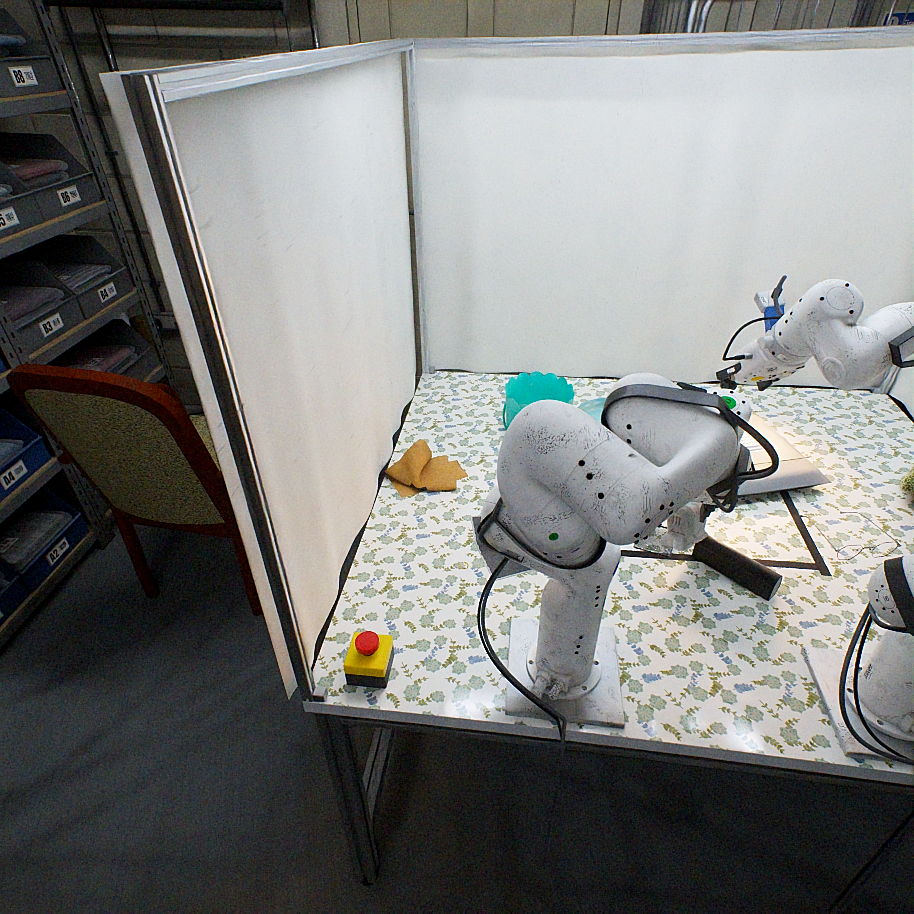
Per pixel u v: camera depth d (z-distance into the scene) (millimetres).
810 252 1608
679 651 1064
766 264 1639
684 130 1480
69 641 2015
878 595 813
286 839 1522
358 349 1206
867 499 1398
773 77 1403
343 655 1062
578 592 841
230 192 687
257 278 763
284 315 842
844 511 1365
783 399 1767
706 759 971
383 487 1447
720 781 1627
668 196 1566
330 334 1057
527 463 607
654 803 1582
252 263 748
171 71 520
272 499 839
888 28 1312
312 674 977
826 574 1211
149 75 494
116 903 1425
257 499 738
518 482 622
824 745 930
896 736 924
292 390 888
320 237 977
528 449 599
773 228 1586
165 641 2007
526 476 619
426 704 985
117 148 2528
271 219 788
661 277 1686
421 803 1584
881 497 1403
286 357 859
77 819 1572
